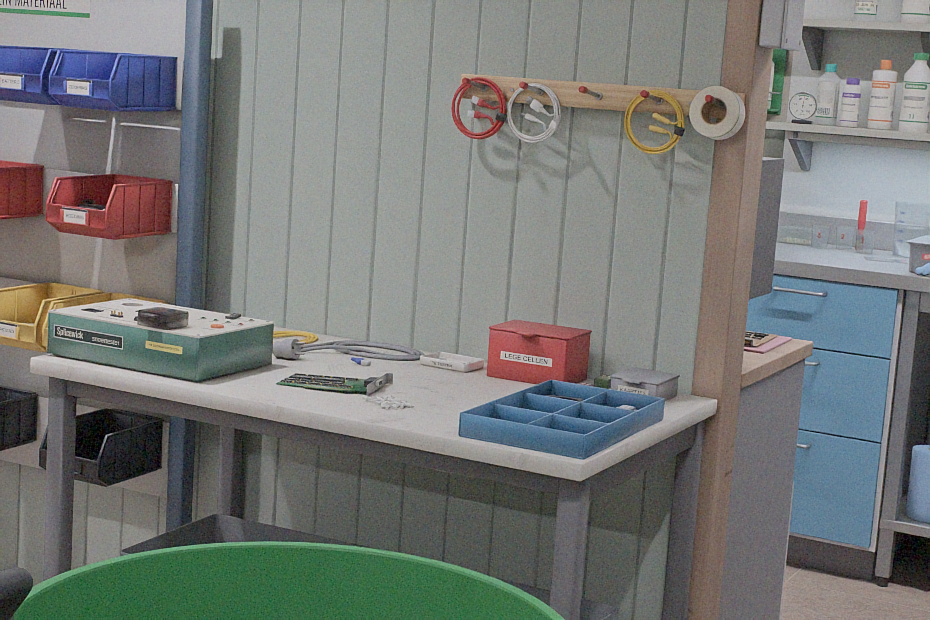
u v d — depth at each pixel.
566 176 2.768
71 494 2.692
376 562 1.930
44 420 3.267
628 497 2.774
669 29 2.648
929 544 4.895
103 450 2.963
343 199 2.992
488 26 2.808
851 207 4.977
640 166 2.698
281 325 3.092
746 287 2.712
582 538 2.229
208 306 3.172
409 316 2.950
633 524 2.775
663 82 2.663
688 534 2.663
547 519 2.856
